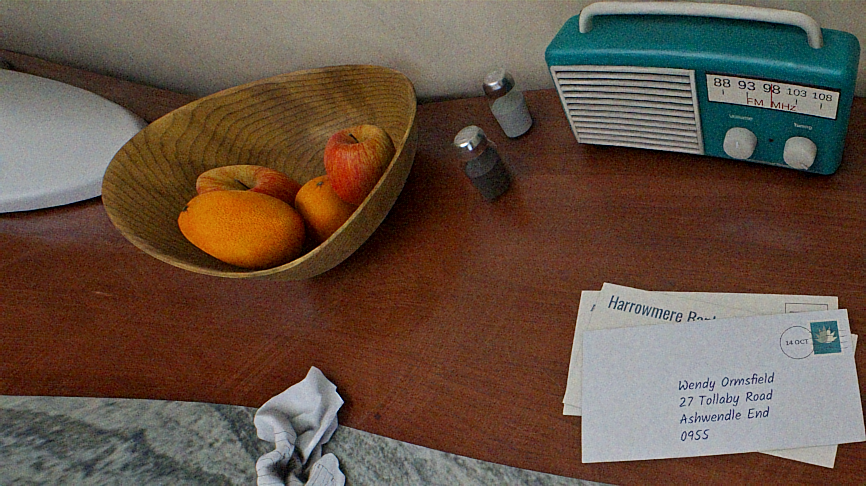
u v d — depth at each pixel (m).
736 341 0.435
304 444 0.384
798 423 0.411
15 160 0.497
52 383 0.431
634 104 0.429
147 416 0.416
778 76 0.377
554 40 0.388
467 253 0.473
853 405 0.415
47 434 0.412
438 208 0.495
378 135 0.401
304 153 0.488
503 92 0.458
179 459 0.400
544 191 0.496
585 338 0.437
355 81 0.472
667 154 0.507
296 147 0.484
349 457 0.400
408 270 0.470
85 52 0.585
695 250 0.468
